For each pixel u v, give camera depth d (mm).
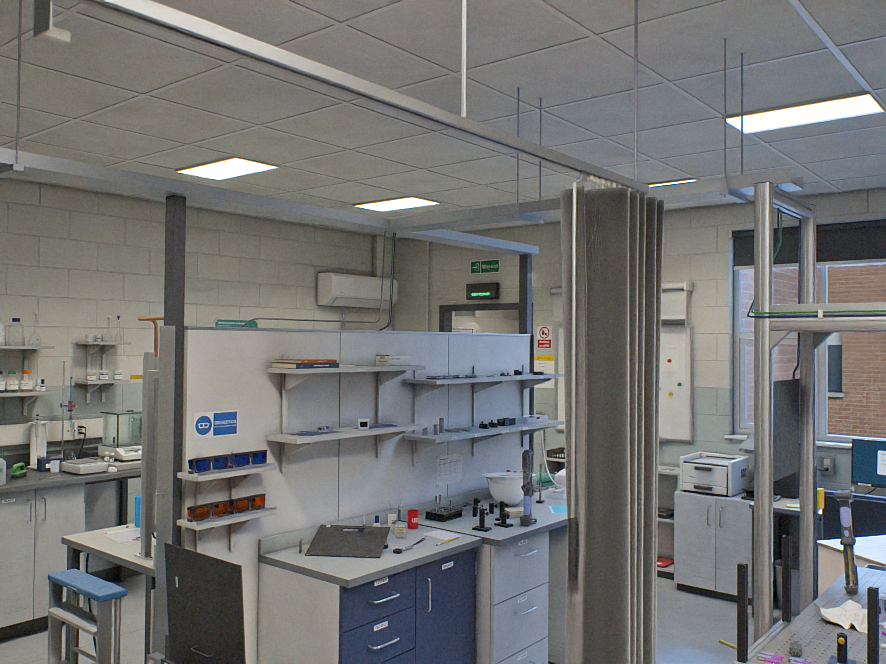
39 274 5310
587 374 2093
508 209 3278
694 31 2647
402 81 3181
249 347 3110
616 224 2057
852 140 4033
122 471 5060
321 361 3155
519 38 2721
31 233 5271
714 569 5401
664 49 2811
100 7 1053
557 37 2709
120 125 3873
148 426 3067
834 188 5251
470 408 4220
